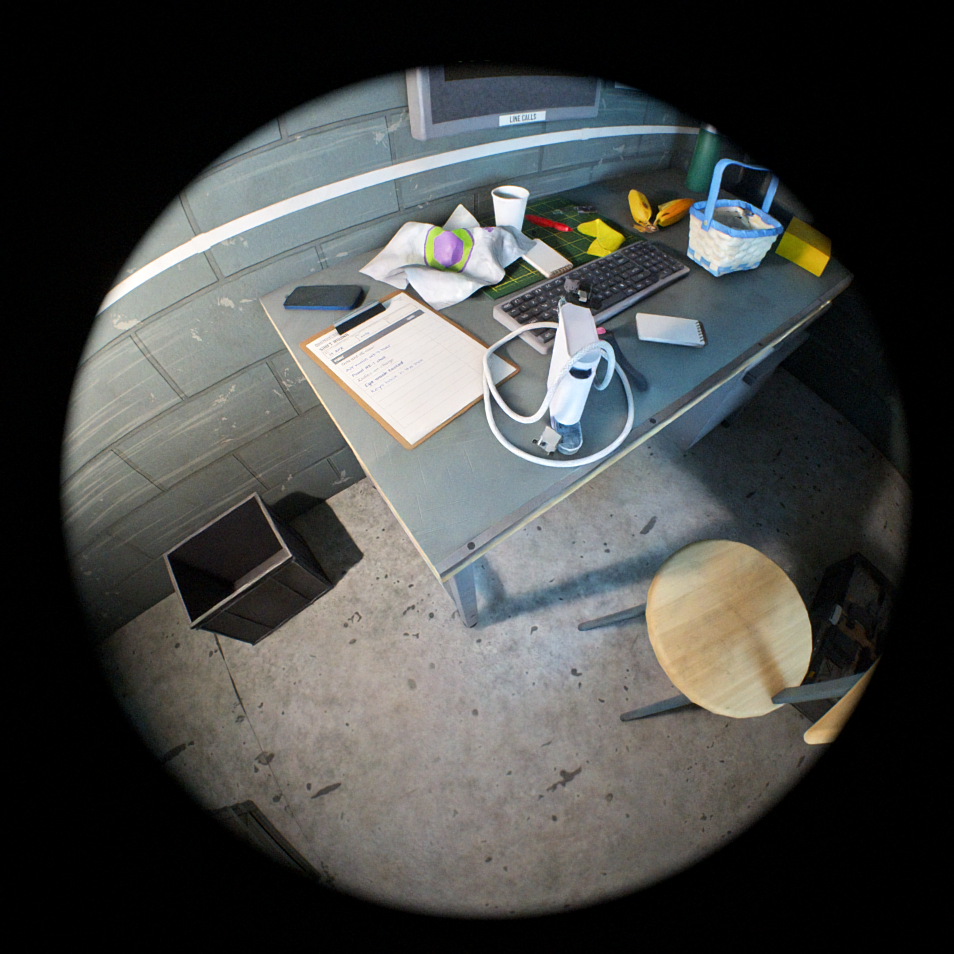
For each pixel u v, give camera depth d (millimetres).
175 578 860
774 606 638
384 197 707
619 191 954
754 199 1334
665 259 727
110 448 697
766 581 662
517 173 833
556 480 484
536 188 895
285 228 639
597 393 559
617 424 530
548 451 500
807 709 911
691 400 560
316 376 580
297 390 923
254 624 991
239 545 1058
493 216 847
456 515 459
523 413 540
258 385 844
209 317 667
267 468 1040
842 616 944
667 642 614
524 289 693
